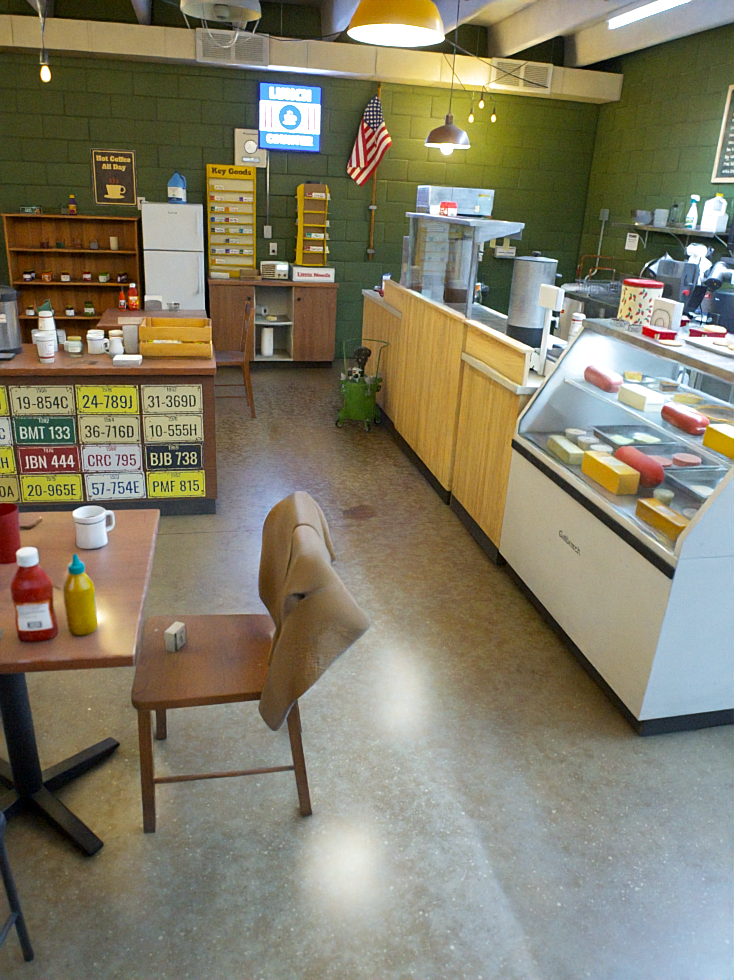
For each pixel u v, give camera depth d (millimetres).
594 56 6635
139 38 6018
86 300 7070
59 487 3726
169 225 6406
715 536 2169
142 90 6509
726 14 4934
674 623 2266
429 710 2538
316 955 1684
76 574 1516
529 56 7105
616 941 1751
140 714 1837
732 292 5040
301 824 2044
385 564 3531
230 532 3767
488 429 3624
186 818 2040
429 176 7342
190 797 2112
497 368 3487
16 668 1469
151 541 1992
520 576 3284
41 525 2045
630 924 1796
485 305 7991
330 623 1735
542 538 3056
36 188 6622
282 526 2065
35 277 6891
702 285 4568
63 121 6465
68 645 1524
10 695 1875
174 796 2112
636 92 6797
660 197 6520
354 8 5362
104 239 6899
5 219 6399
